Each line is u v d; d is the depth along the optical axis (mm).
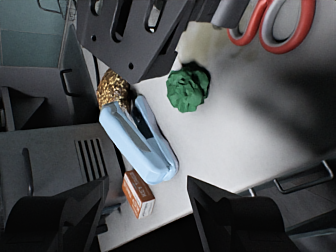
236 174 284
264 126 249
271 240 107
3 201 421
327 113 205
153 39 106
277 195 1283
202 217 159
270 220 113
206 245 148
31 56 847
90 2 121
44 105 1117
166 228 1963
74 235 148
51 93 1059
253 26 239
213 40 293
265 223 112
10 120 894
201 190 155
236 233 110
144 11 105
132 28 111
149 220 464
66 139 505
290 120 228
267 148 249
